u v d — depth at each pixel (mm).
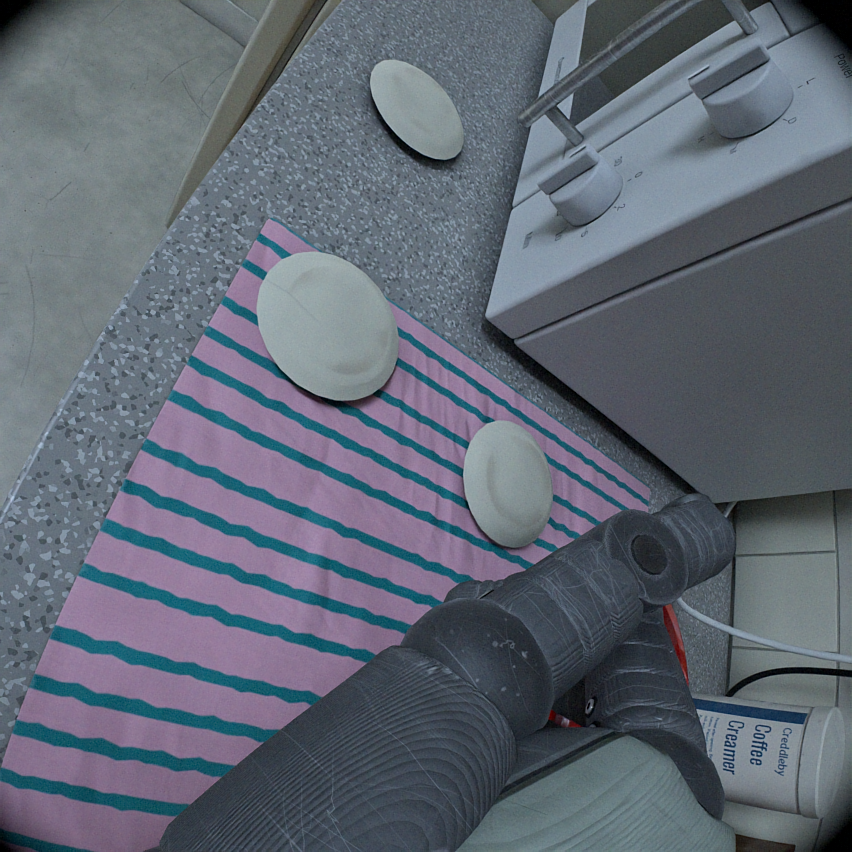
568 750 57
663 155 264
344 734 52
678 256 252
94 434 201
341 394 264
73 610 183
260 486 239
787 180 197
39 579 179
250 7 1260
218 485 227
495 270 380
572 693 112
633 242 254
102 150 1076
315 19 627
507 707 59
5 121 948
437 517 300
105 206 1063
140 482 208
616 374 354
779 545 516
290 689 228
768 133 209
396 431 294
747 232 227
